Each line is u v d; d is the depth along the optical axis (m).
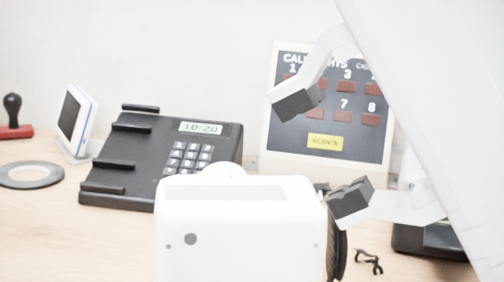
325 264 0.746
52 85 1.183
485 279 0.280
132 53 1.138
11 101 1.112
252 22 1.086
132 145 1.006
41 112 1.203
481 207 0.272
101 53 1.148
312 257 0.666
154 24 1.116
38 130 1.188
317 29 1.071
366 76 1.032
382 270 0.793
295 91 0.293
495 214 0.271
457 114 0.265
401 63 0.266
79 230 0.859
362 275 0.802
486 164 0.267
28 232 0.844
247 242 0.651
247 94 1.124
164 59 1.132
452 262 0.842
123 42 1.135
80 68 1.164
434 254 0.839
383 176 1.029
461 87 0.262
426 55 0.263
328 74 1.041
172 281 0.655
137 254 0.814
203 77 1.129
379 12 0.264
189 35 1.111
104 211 0.914
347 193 0.298
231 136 1.030
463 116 0.265
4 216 0.879
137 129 1.027
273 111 1.053
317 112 1.040
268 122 1.054
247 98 1.126
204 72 1.126
